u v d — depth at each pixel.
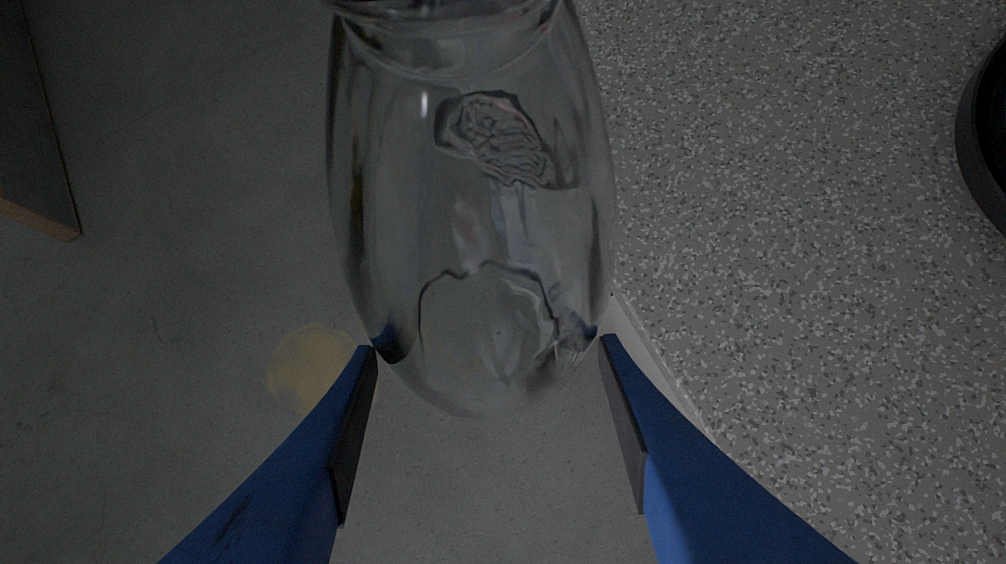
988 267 0.370
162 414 1.452
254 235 1.544
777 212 0.402
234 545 0.107
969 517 0.336
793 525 0.106
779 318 0.383
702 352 0.386
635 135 0.436
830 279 0.384
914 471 0.347
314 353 1.425
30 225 1.533
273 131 1.624
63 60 1.838
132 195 1.649
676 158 0.425
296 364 1.425
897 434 0.354
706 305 0.394
